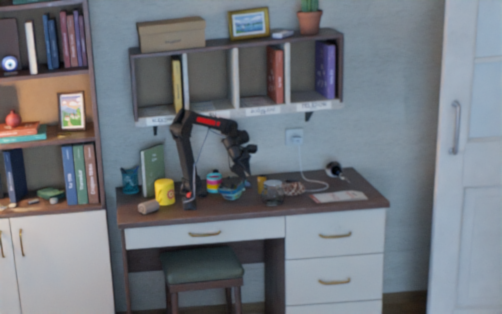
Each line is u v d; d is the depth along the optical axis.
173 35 3.404
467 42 3.049
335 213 3.327
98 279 3.686
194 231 3.394
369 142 3.733
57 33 3.571
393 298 3.997
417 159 3.747
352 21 3.547
